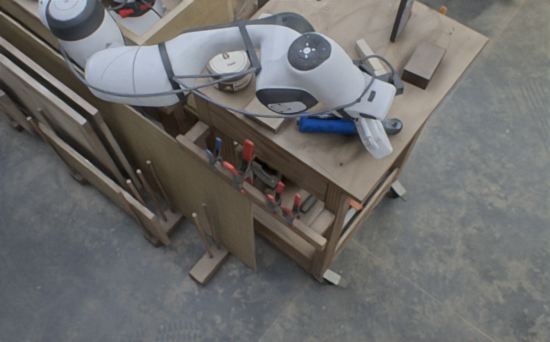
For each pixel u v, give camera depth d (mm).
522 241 1829
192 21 1197
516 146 2016
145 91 875
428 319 1704
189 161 1337
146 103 902
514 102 2116
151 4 1267
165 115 1433
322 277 1690
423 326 1694
